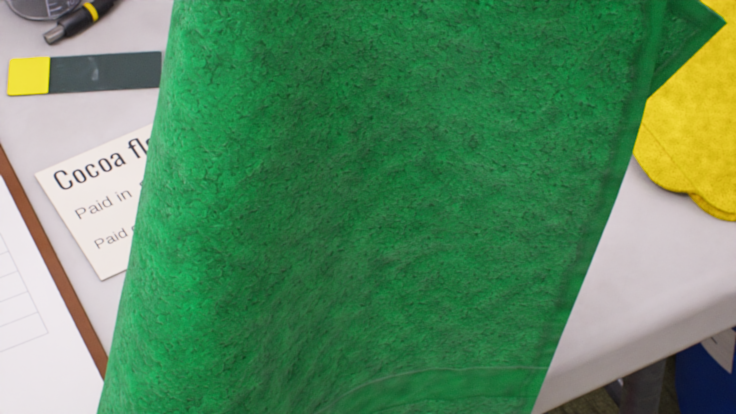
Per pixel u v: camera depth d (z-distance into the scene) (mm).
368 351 766
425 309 760
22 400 854
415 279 743
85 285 898
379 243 719
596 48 645
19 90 975
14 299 889
